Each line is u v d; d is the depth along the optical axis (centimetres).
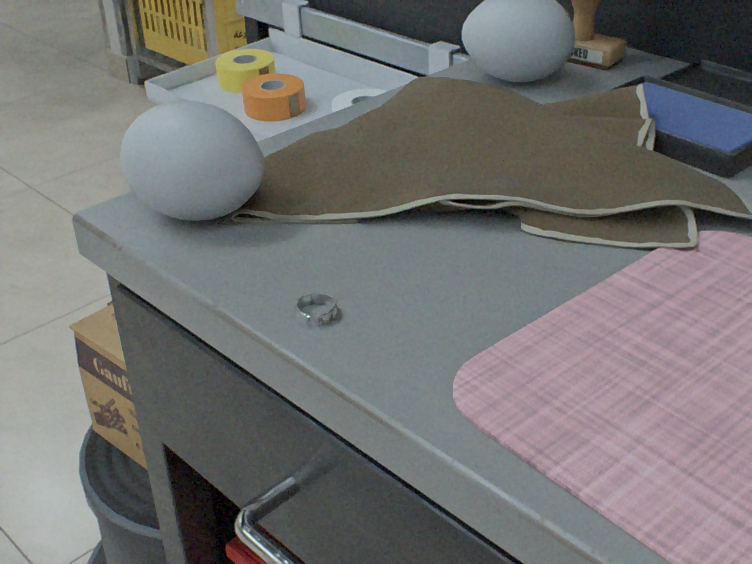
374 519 40.5
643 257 46.2
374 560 42.0
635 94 57.0
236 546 64.8
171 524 63.8
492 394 37.6
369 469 39.1
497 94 57.1
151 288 47.6
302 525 46.0
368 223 50.0
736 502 32.5
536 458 34.4
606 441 35.2
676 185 50.0
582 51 69.0
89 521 146.3
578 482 33.4
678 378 38.2
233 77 92.6
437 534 37.3
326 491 42.7
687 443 35.0
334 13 96.7
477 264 46.4
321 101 90.9
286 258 47.1
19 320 192.9
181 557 65.1
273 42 101.9
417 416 36.9
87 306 196.8
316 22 95.8
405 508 38.3
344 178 51.8
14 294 201.1
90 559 114.0
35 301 198.7
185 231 49.6
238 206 49.1
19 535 144.1
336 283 45.1
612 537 31.6
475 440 35.7
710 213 50.4
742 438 35.2
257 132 82.0
